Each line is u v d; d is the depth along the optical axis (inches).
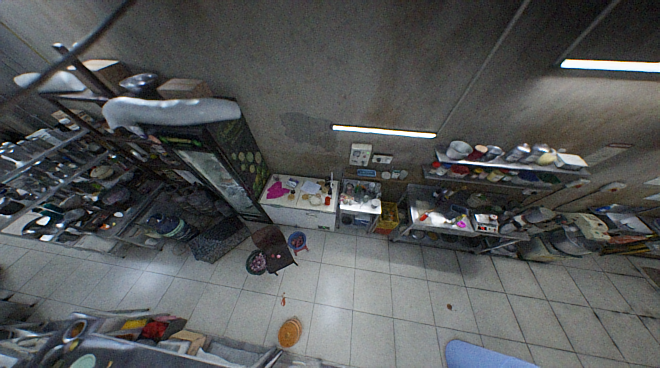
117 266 101.37
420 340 80.67
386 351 78.40
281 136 79.10
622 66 41.48
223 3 43.90
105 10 49.05
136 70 62.93
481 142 65.73
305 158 89.39
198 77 61.50
